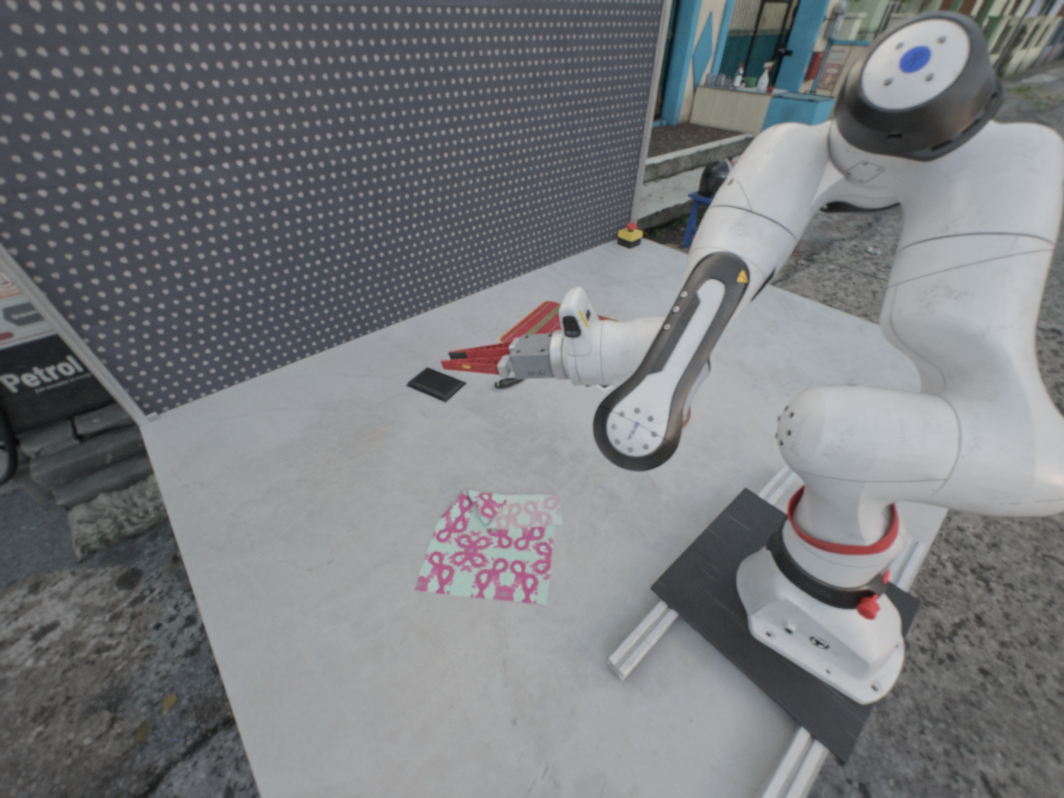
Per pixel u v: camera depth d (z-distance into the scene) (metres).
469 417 1.001
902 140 0.380
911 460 0.393
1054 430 0.376
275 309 1.048
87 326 0.836
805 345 1.234
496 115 1.168
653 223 3.890
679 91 5.446
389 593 0.698
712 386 1.094
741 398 1.061
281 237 0.978
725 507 0.827
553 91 1.245
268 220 0.944
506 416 1.005
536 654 0.635
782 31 6.900
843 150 0.434
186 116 0.780
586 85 1.309
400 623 0.665
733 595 0.665
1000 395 0.380
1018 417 0.376
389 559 0.741
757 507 0.784
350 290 1.148
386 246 1.152
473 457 0.912
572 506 0.825
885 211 0.509
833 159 0.463
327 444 0.934
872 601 0.525
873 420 0.400
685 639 0.652
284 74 0.839
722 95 5.440
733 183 0.486
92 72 0.685
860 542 0.473
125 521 1.611
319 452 0.917
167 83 0.744
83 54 0.671
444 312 1.345
